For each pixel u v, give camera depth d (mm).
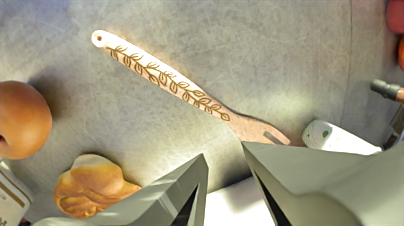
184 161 230
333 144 188
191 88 163
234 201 231
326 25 162
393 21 155
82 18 116
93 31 125
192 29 144
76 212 181
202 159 78
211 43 155
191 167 64
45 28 108
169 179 53
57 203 178
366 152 146
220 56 163
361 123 284
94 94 156
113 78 152
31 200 199
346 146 170
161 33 141
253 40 160
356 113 261
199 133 209
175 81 154
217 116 189
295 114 225
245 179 268
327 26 162
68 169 198
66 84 142
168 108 182
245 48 163
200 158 76
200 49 156
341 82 213
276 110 214
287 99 208
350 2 147
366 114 273
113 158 203
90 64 139
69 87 145
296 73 190
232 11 141
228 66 170
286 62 180
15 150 95
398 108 306
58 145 175
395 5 139
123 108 171
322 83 206
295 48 172
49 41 116
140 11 126
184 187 53
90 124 172
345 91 224
